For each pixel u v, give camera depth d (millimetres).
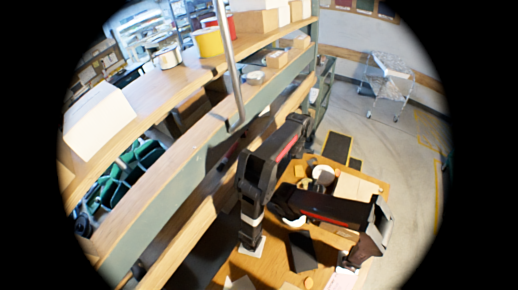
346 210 300
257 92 576
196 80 335
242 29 554
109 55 2053
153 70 438
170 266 473
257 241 539
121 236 296
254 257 615
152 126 968
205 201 548
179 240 477
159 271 430
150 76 408
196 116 787
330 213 317
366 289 923
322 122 2097
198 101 766
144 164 528
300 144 581
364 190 621
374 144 1782
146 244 371
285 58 678
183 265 1072
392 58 1653
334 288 493
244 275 572
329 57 1512
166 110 302
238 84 352
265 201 387
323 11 2027
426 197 1262
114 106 236
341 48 2314
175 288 957
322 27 2239
